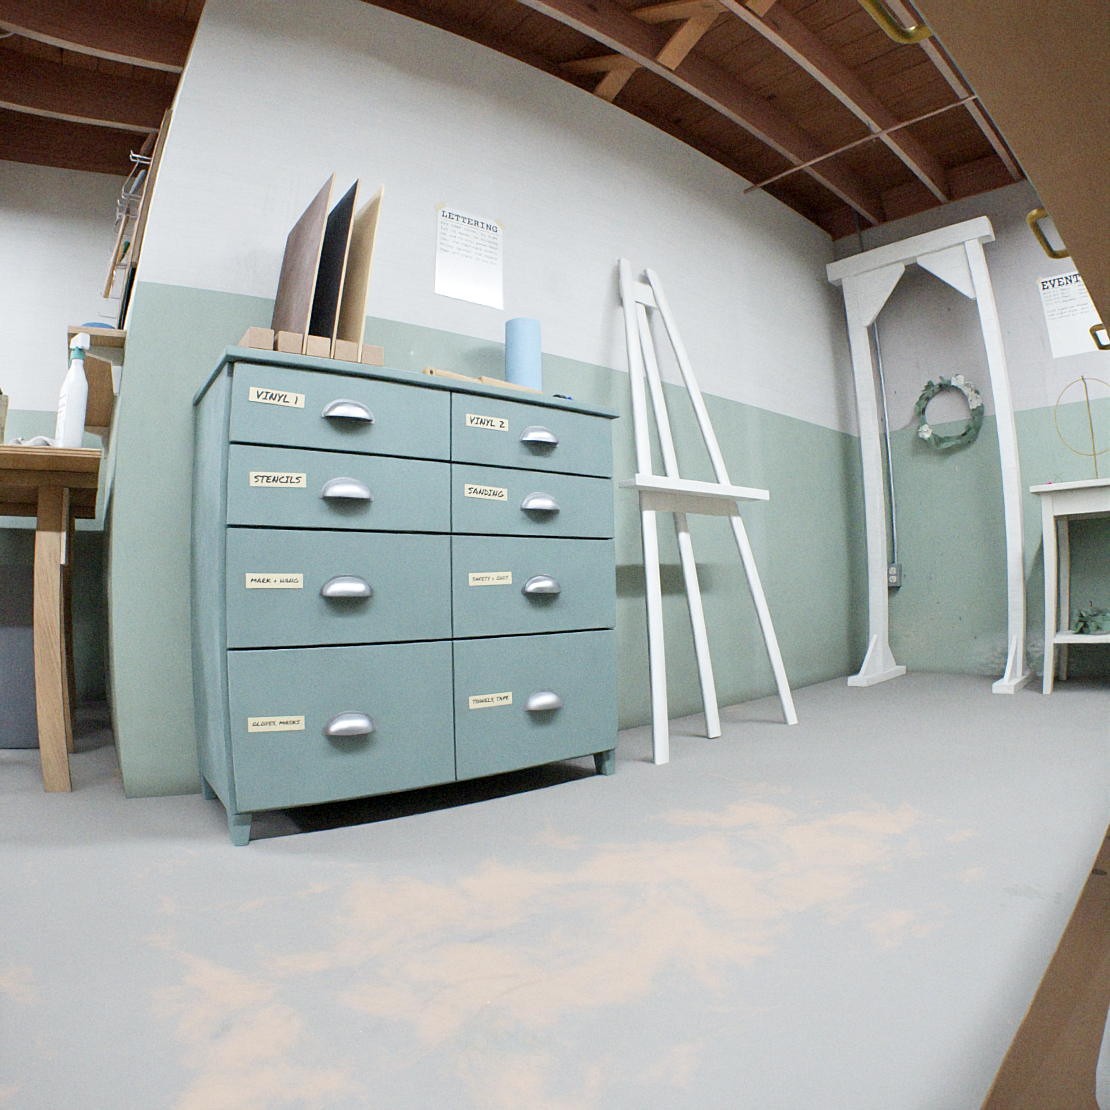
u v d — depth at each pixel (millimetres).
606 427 1584
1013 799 1055
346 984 648
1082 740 1329
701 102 2488
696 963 692
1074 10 217
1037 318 2312
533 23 2036
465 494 1346
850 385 3091
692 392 2136
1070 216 378
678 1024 568
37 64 1804
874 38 1923
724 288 2519
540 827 1208
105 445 2163
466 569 1337
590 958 724
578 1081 485
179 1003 553
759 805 1263
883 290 2682
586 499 1532
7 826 939
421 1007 612
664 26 2030
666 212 2352
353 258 1366
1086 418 2160
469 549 1344
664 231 2333
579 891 923
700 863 1001
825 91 2301
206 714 1193
